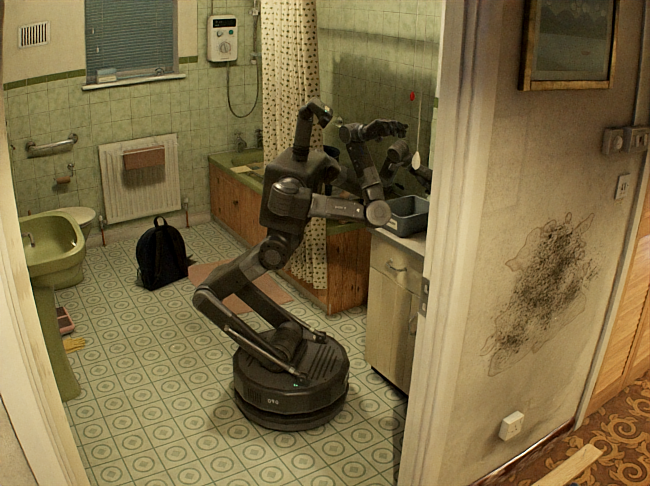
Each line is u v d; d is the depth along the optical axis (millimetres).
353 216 2007
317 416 2415
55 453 1026
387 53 3450
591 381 2349
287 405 2346
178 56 3965
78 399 2541
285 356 2421
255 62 4255
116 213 4097
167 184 4250
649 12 1672
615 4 1503
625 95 1730
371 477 2230
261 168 4103
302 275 3342
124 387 2663
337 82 3954
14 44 3217
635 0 1599
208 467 2232
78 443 2268
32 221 2466
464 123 1352
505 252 1625
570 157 1653
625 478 2155
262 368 2470
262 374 2432
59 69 3491
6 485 970
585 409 2441
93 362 2823
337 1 3743
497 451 2094
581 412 2425
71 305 3325
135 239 4246
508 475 2202
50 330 2375
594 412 2583
